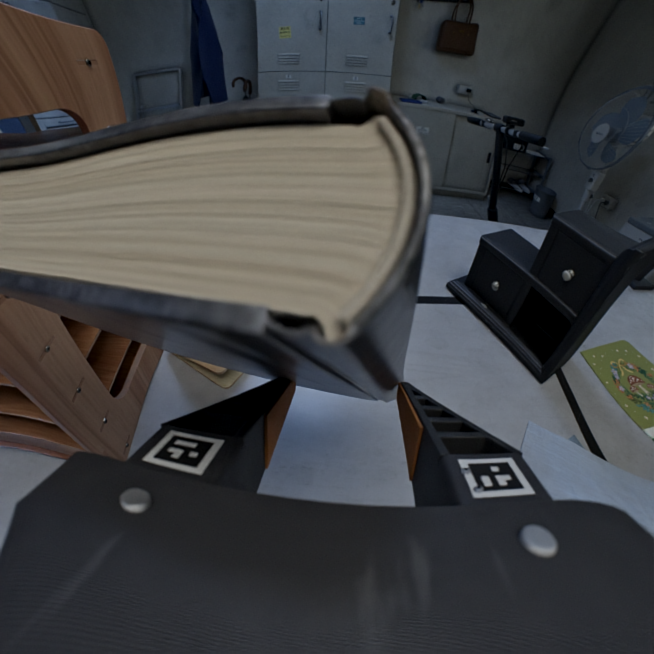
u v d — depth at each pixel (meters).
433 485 0.083
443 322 0.502
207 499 0.052
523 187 2.671
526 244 0.466
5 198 0.063
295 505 0.053
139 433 0.361
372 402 0.405
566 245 0.343
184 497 0.052
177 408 0.390
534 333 0.463
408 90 2.264
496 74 2.094
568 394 0.405
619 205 1.792
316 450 0.361
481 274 0.499
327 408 0.399
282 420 0.139
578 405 0.390
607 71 1.844
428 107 2.037
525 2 1.793
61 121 1.941
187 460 0.074
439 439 0.092
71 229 0.051
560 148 2.265
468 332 0.489
